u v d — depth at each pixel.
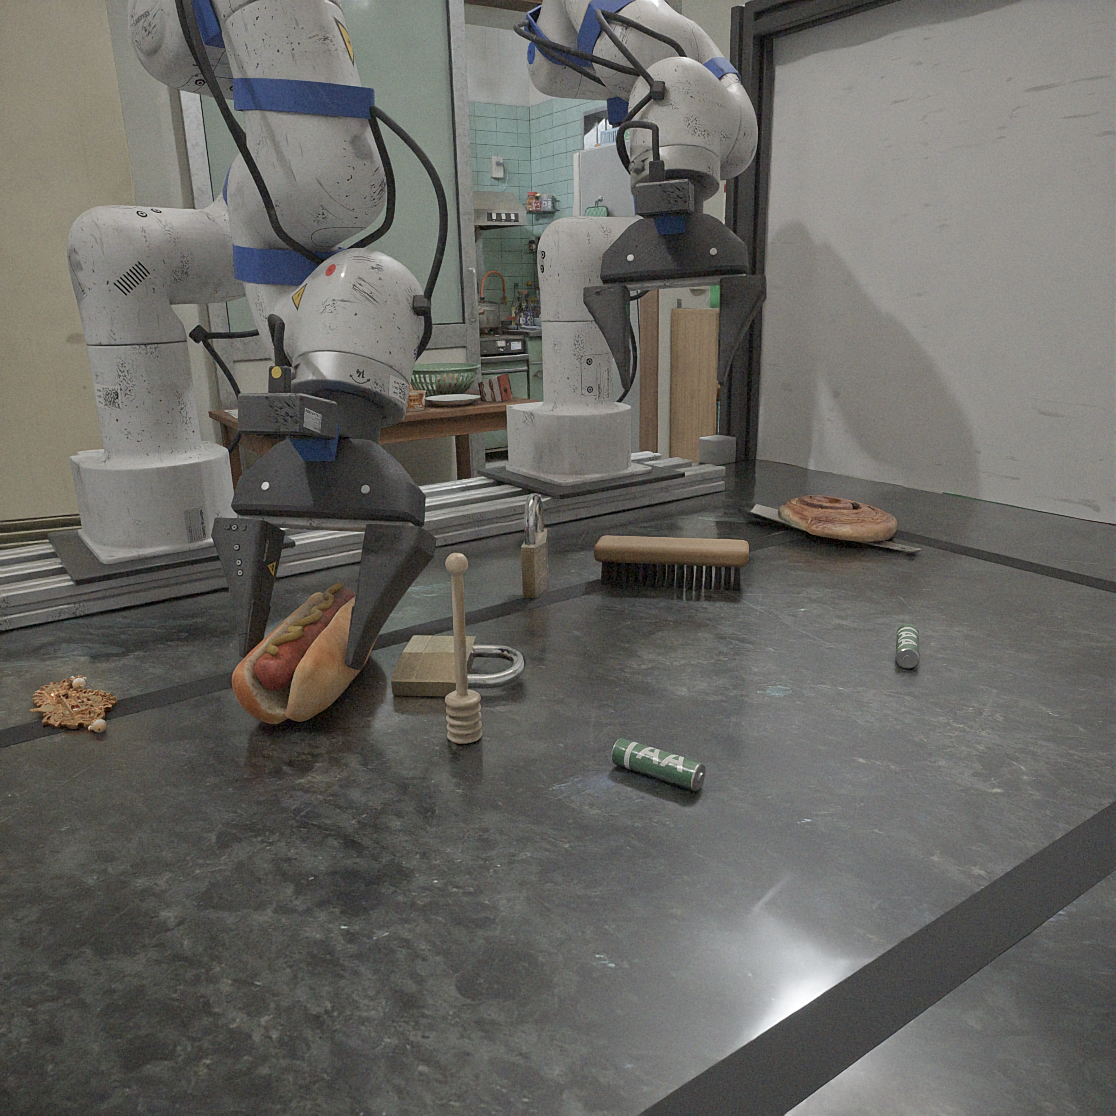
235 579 0.573
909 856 0.405
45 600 0.717
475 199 5.346
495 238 5.930
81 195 2.448
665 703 0.558
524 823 0.437
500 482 1.072
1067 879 0.386
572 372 1.005
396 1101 0.289
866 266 1.113
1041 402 0.965
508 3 3.245
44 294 2.483
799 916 0.368
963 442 1.053
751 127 0.794
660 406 3.987
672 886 0.389
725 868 0.400
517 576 0.809
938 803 0.445
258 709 0.522
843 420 1.183
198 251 0.769
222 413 2.750
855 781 0.466
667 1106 0.285
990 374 1.009
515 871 0.401
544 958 0.349
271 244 0.617
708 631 0.671
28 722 0.554
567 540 0.920
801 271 1.192
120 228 0.723
